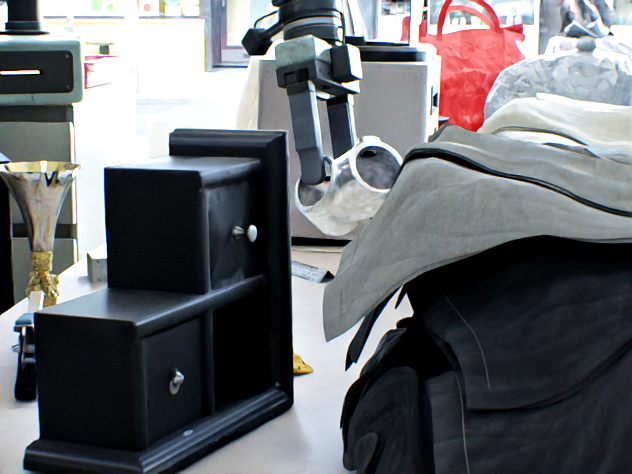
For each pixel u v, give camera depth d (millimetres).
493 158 1052
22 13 2039
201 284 1064
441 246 977
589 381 912
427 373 1035
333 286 1005
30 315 1224
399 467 949
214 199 1074
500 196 982
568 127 1657
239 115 2882
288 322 1157
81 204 2554
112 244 1093
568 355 931
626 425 870
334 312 991
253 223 1133
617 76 2650
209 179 1059
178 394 1044
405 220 997
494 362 948
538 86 2670
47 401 1023
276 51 1461
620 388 890
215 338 1179
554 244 1001
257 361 1164
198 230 1056
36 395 1191
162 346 1019
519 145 1073
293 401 1174
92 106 2616
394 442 965
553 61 2673
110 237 1093
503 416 924
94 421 1007
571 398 915
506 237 964
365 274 994
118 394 994
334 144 1531
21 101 1892
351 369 1291
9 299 2167
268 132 1137
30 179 1305
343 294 995
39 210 1328
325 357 1334
